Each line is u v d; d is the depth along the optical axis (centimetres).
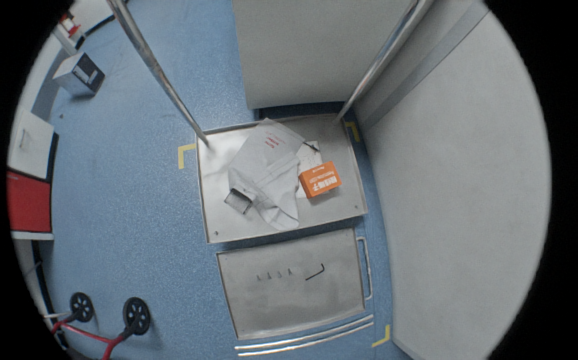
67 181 72.7
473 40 20.2
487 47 17.2
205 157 69.2
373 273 76.4
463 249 36.7
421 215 56.1
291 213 66.0
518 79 12.4
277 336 68.3
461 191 37.9
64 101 82.8
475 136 30.5
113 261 68.3
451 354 28.9
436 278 47.1
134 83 87.6
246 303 70.5
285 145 71.9
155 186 77.5
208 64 92.0
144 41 22.4
